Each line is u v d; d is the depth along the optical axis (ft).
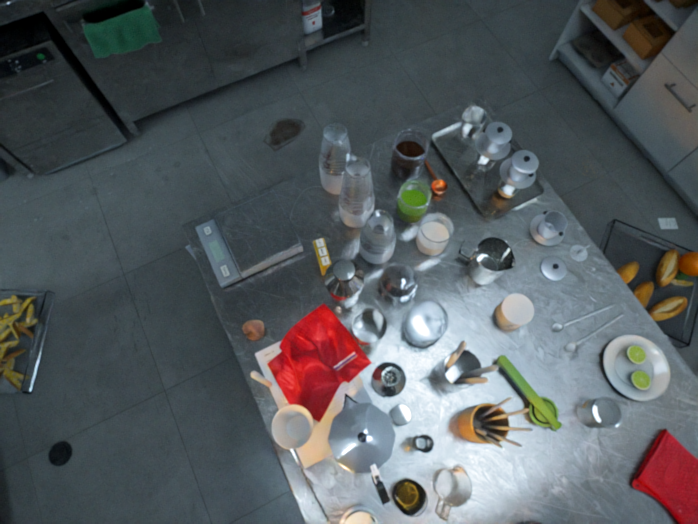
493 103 8.224
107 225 7.392
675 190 7.536
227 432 6.247
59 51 5.970
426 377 3.684
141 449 6.175
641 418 3.561
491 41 8.754
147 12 5.937
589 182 7.629
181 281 7.038
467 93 8.308
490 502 3.358
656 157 7.388
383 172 4.377
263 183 7.655
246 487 6.001
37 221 7.426
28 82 6.117
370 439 2.813
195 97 8.313
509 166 3.961
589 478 3.411
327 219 4.200
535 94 8.291
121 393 6.442
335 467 3.449
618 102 7.779
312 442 3.513
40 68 6.042
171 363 6.589
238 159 7.828
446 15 9.003
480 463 3.453
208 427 6.272
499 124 3.943
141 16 5.949
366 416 2.878
